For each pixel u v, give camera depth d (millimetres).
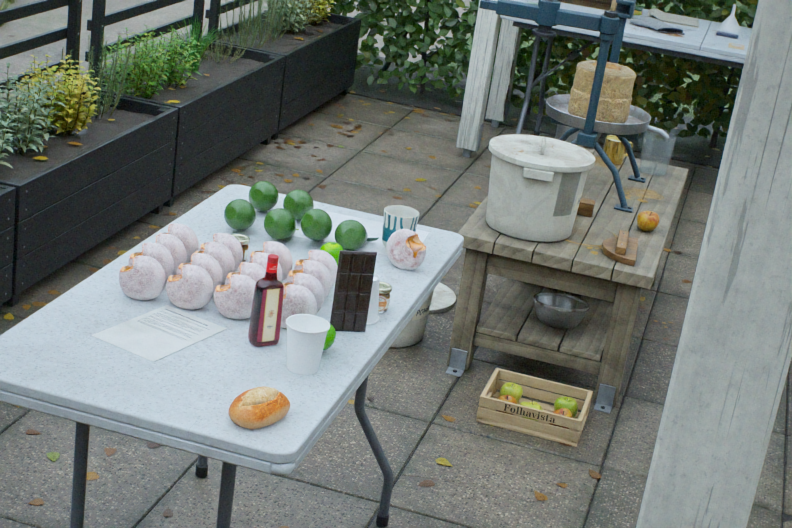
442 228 5552
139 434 2236
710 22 6699
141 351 2447
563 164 4060
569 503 3620
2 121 4253
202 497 3405
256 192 3172
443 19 7263
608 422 4101
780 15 1091
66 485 3374
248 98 5873
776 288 1161
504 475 3716
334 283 2809
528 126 7266
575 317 4271
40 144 4586
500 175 4120
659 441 1236
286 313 2593
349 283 2606
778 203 1138
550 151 4177
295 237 3100
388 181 6045
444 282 4995
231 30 6223
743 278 1166
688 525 1253
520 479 3707
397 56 7468
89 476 3423
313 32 7009
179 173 5311
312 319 2477
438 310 4709
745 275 1165
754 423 1204
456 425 3951
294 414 2302
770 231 1147
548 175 4024
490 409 4063
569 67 7307
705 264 1172
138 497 3366
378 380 4159
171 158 5204
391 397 4063
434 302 4762
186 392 2324
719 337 1189
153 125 4973
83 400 2250
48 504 3284
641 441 4013
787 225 1142
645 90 7095
